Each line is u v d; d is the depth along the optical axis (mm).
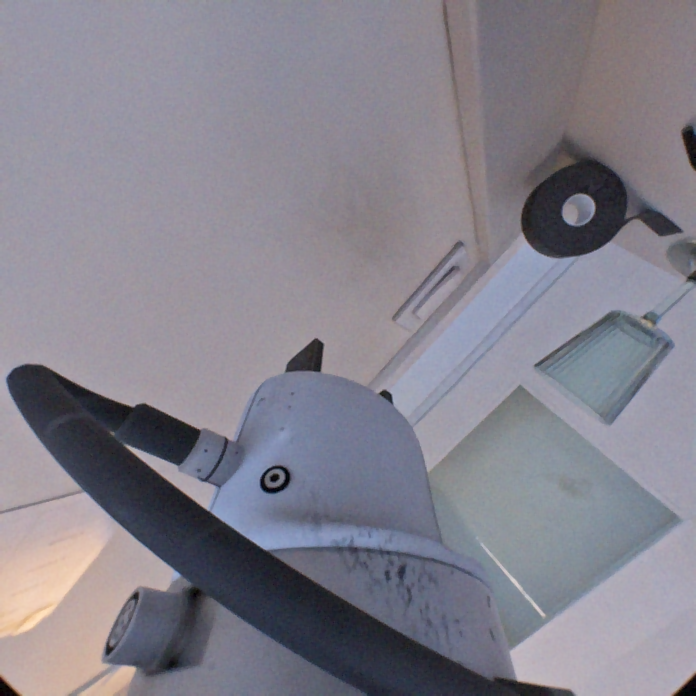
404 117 178
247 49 110
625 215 294
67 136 96
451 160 237
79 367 150
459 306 477
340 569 52
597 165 291
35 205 102
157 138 110
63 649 401
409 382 1589
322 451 78
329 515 64
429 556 59
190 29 98
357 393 100
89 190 108
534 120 238
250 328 214
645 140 245
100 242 120
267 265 185
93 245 119
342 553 54
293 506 65
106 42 89
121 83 96
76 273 122
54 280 119
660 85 207
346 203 194
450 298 465
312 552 54
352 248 229
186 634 53
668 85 204
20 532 199
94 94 94
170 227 134
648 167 262
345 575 52
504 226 358
